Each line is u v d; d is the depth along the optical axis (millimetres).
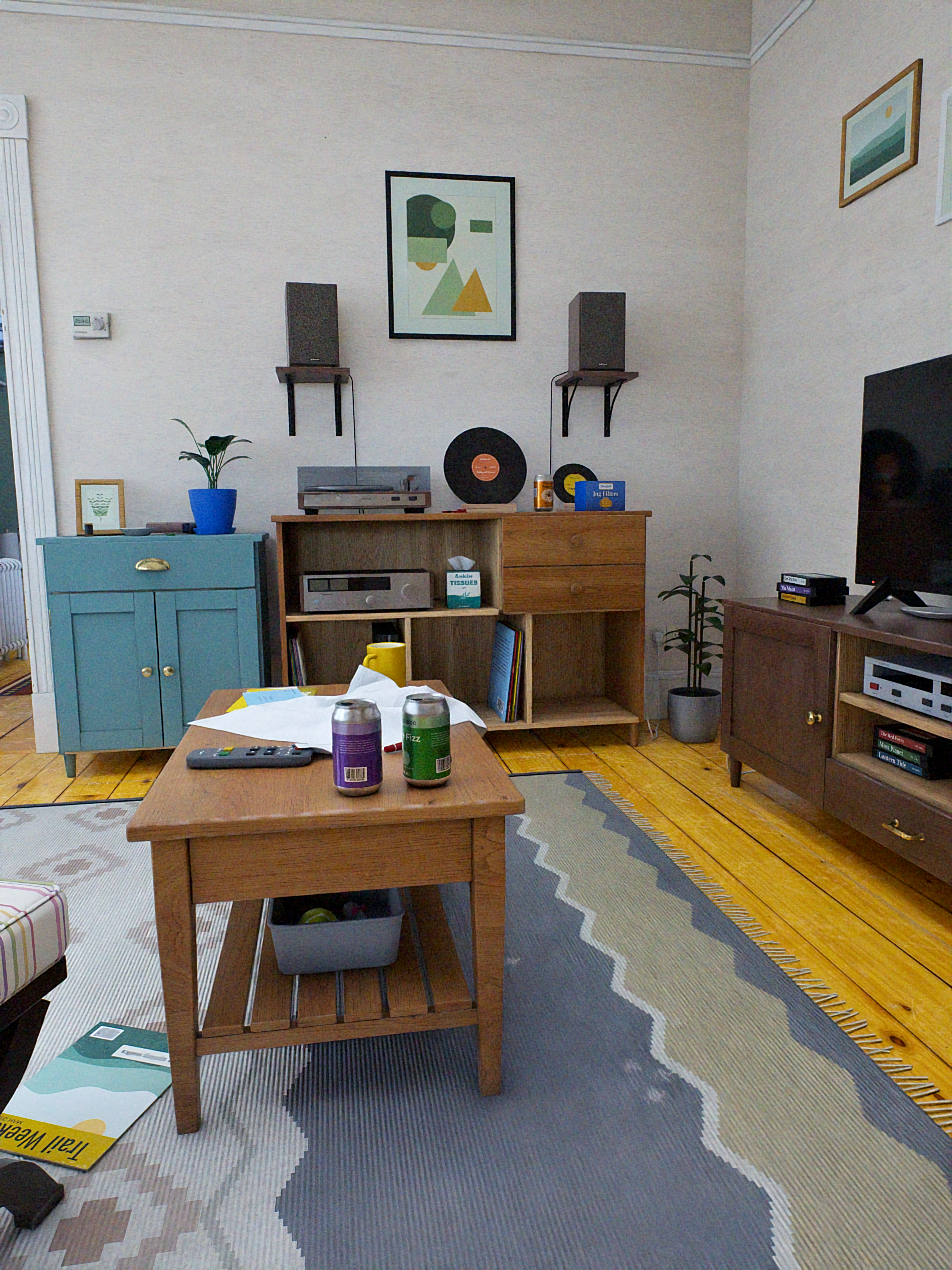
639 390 3241
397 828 1137
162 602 2682
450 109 2999
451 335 3083
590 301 2954
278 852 1114
